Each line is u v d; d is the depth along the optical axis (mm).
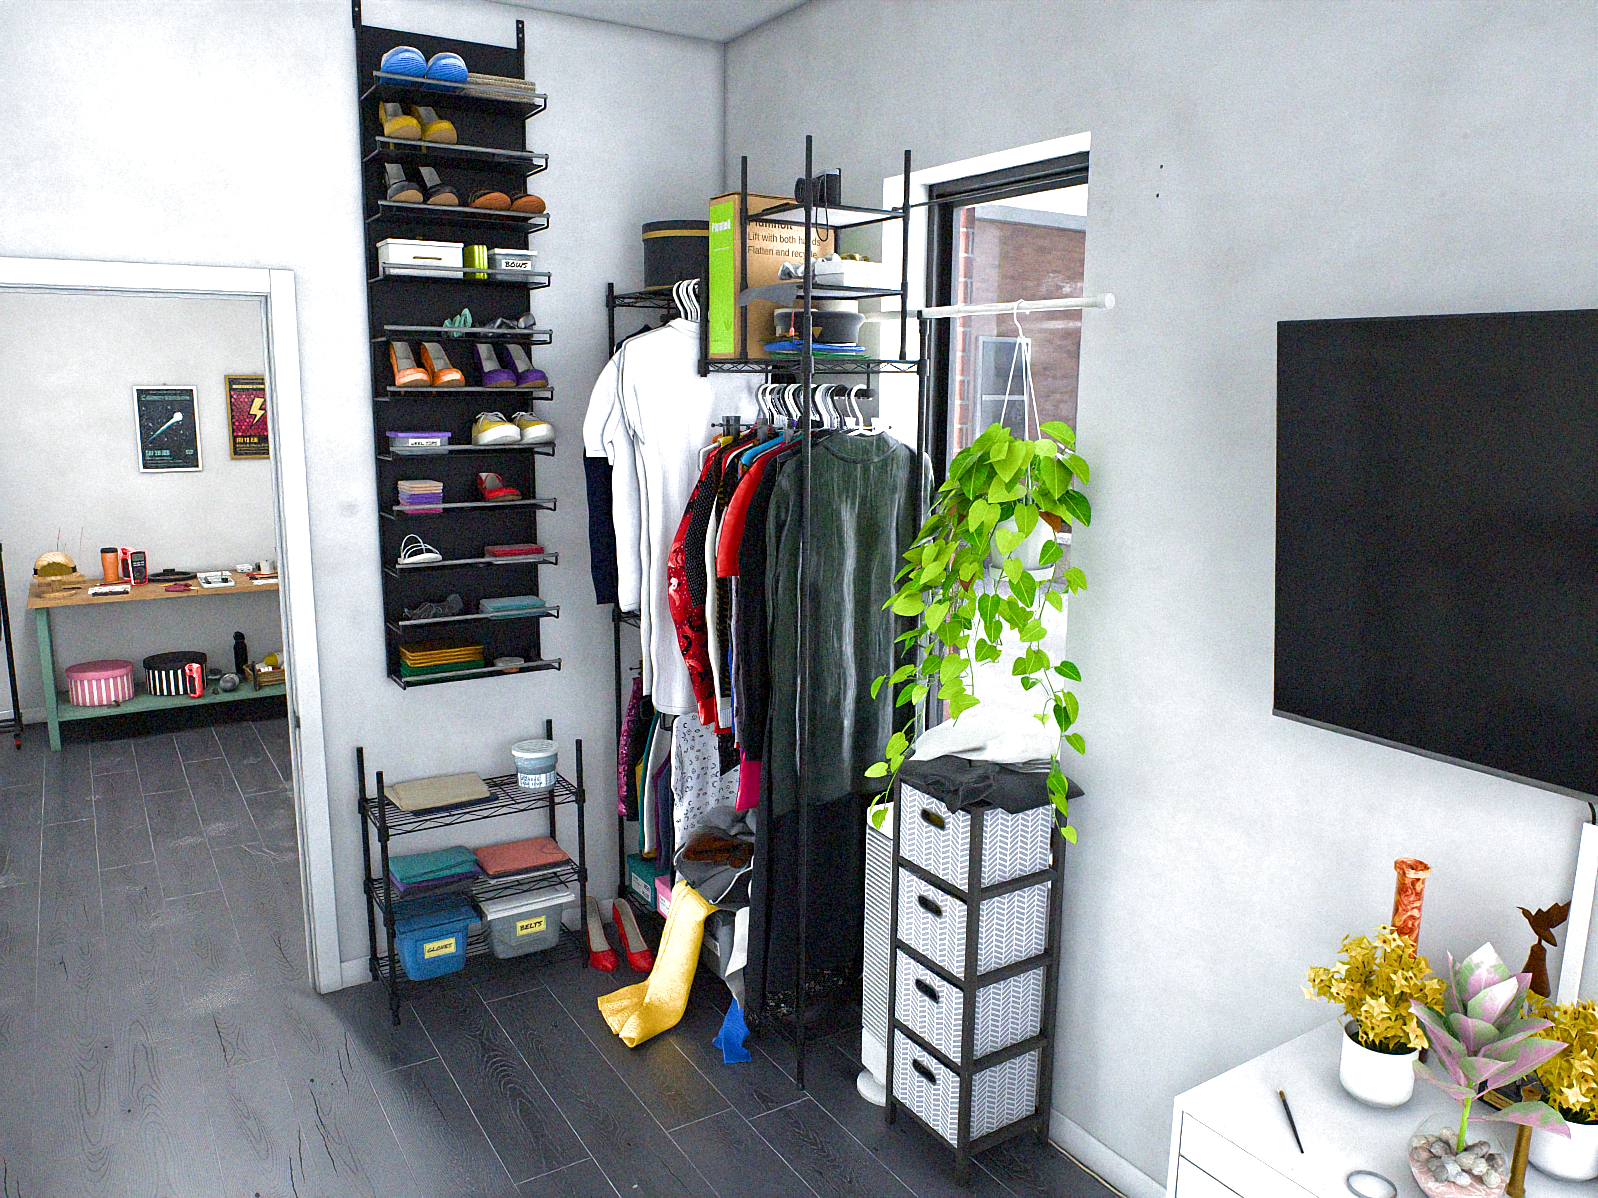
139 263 2900
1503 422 1670
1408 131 1867
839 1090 3009
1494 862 1856
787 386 3056
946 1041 2641
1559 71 1667
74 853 4436
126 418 6148
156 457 6250
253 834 4661
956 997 2596
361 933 3496
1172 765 2406
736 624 2900
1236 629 2243
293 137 3058
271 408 3170
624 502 3109
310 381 3178
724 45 3677
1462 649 1791
